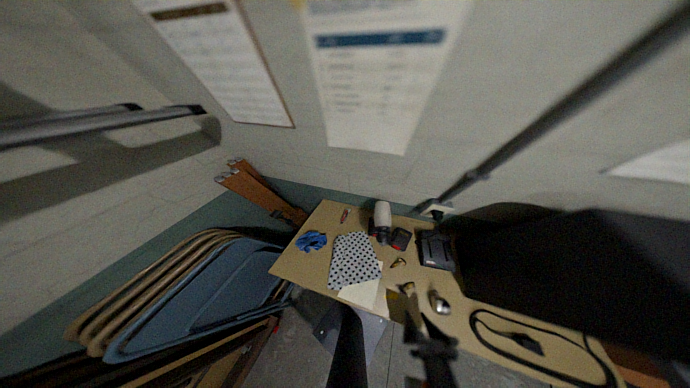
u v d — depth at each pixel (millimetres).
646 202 274
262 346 783
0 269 281
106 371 384
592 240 224
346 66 216
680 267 163
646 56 130
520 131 228
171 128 430
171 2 204
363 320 948
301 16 183
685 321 148
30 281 311
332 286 456
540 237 291
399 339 887
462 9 145
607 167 239
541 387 750
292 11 181
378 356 837
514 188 336
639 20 126
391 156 356
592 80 163
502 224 493
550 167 266
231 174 525
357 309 991
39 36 252
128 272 442
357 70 216
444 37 165
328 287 454
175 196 488
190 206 536
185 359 494
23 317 316
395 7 156
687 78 144
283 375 790
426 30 164
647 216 216
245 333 723
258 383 771
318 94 268
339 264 510
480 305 424
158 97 390
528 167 279
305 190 746
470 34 158
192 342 564
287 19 189
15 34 237
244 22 202
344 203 744
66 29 269
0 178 258
